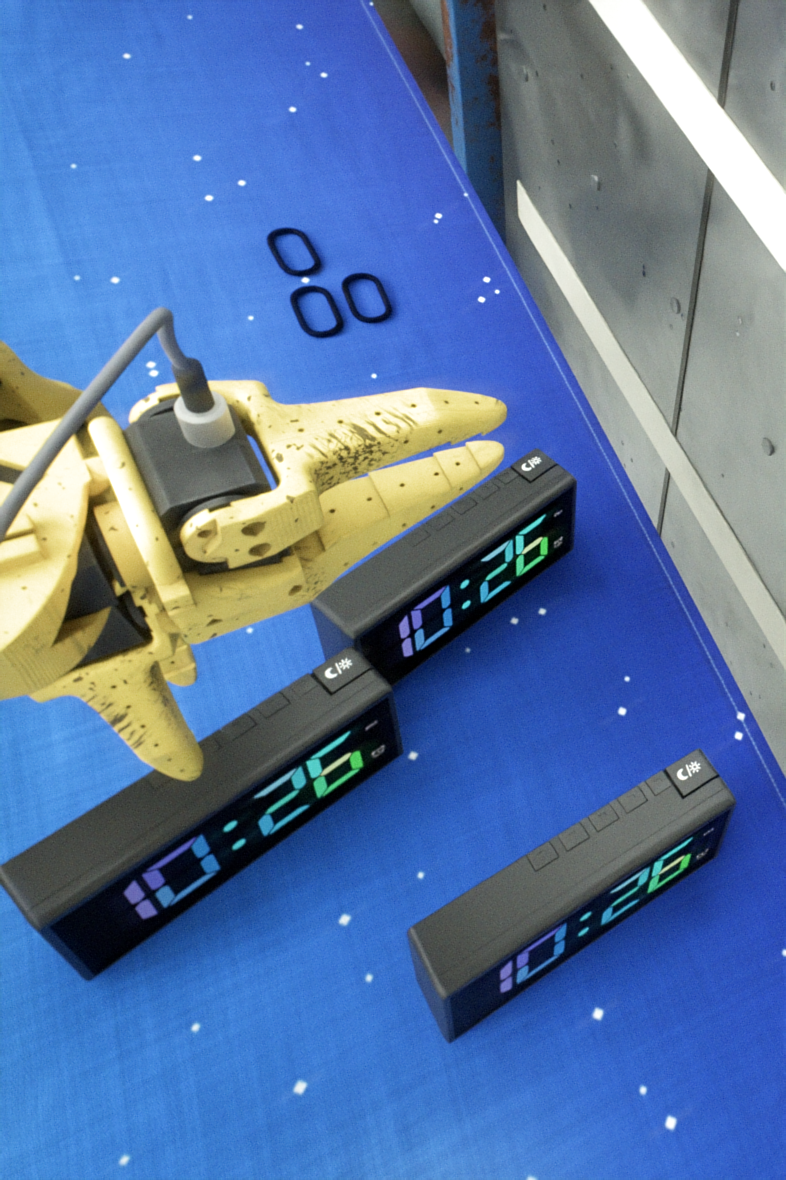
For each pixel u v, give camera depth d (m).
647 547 0.668
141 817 0.466
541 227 1.451
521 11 1.285
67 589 0.290
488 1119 0.484
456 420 0.330
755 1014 0.524
